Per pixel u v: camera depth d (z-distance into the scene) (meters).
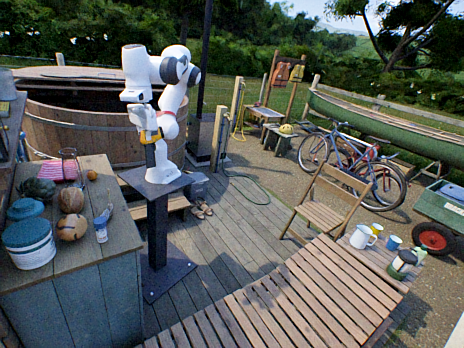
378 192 3.541
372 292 1.325
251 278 1.860
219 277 1.822
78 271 0.803
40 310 0.793
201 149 3.328
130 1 43.219
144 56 0.775
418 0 13.728
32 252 0.713
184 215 2.258
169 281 1.708
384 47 16.884
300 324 1.237
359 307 1.272
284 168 3.755
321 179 2.043
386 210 2.860
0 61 6.201
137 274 0.981
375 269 1.540
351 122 4.602
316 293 1.350
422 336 1.674
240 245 2.152
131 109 0.892
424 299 1.957
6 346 0.747
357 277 1.398
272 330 1.228
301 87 11.760
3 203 0.929
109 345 1.106
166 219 1.588
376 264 1.586
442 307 1.917
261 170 3.564
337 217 2.027
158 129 0.897
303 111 6.859
